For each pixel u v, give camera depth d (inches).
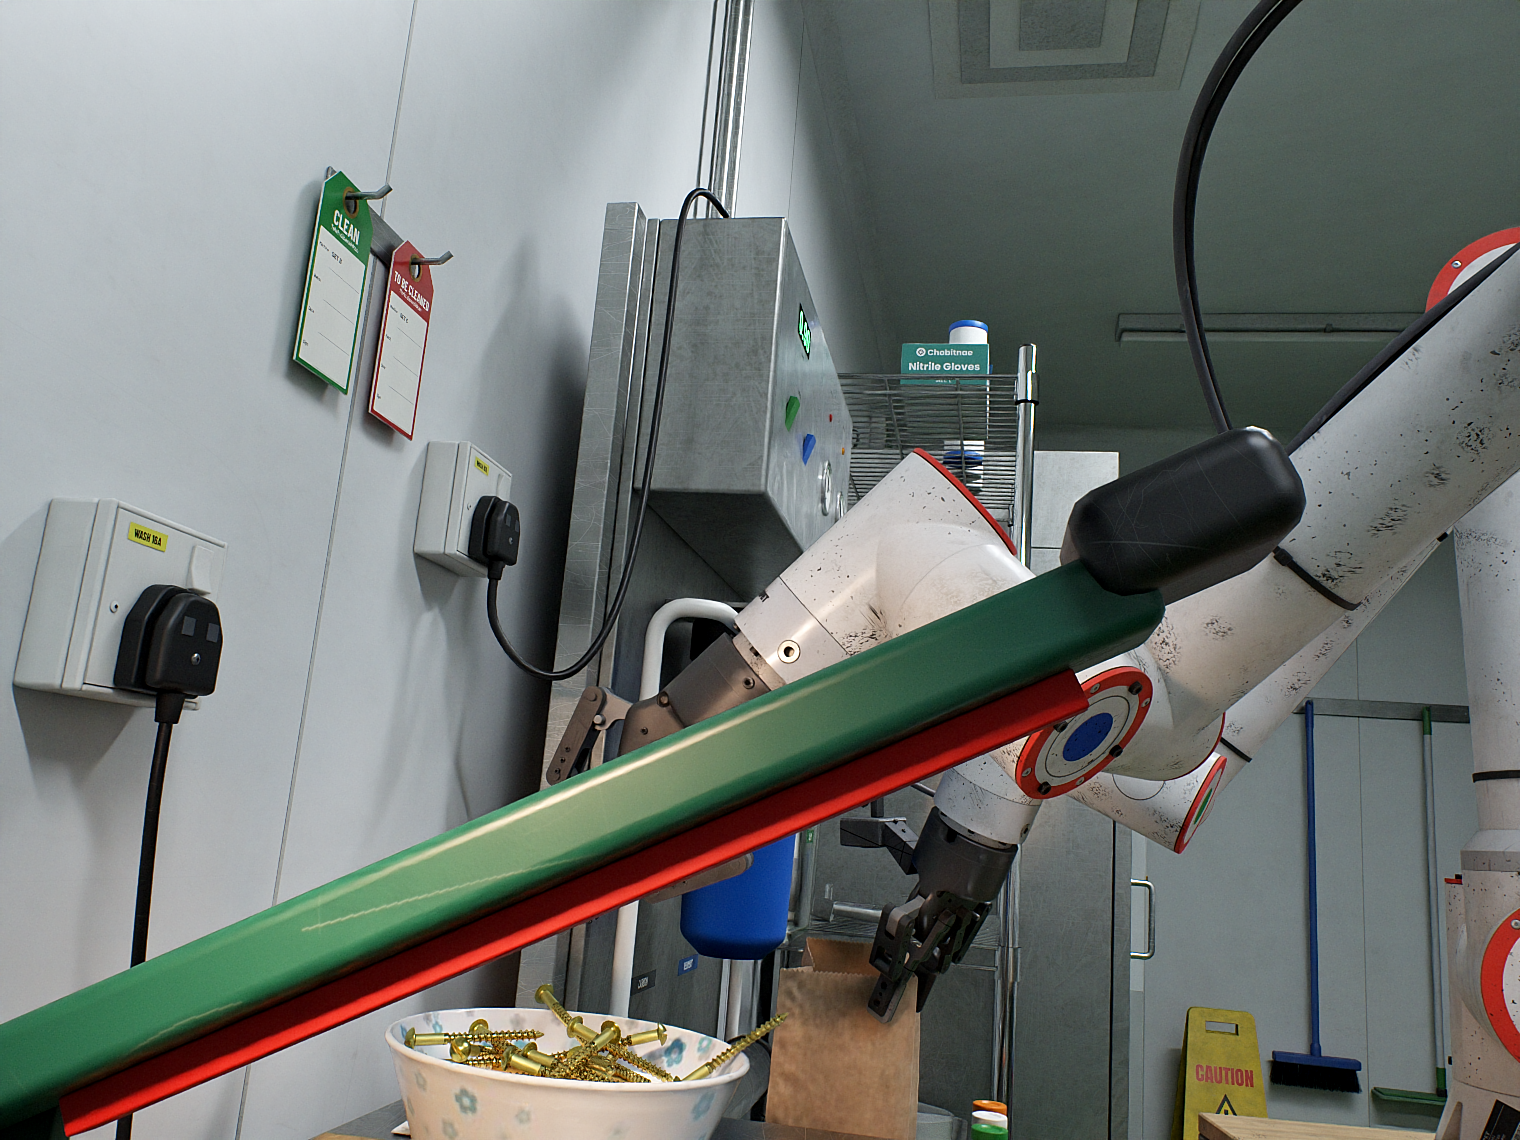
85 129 21.98
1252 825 170.70
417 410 34.78
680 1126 22.76
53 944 21.94
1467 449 21.74
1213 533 11.63
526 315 42.38
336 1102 31.79
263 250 27.34
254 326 27.12
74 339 21.91
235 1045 13.19
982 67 101.51
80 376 22.08
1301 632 23.71
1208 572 12.26
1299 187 116.41
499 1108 21.73
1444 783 167.45
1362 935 165.11
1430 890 162.07
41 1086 12.90
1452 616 172.03
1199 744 25.91
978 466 84.84
